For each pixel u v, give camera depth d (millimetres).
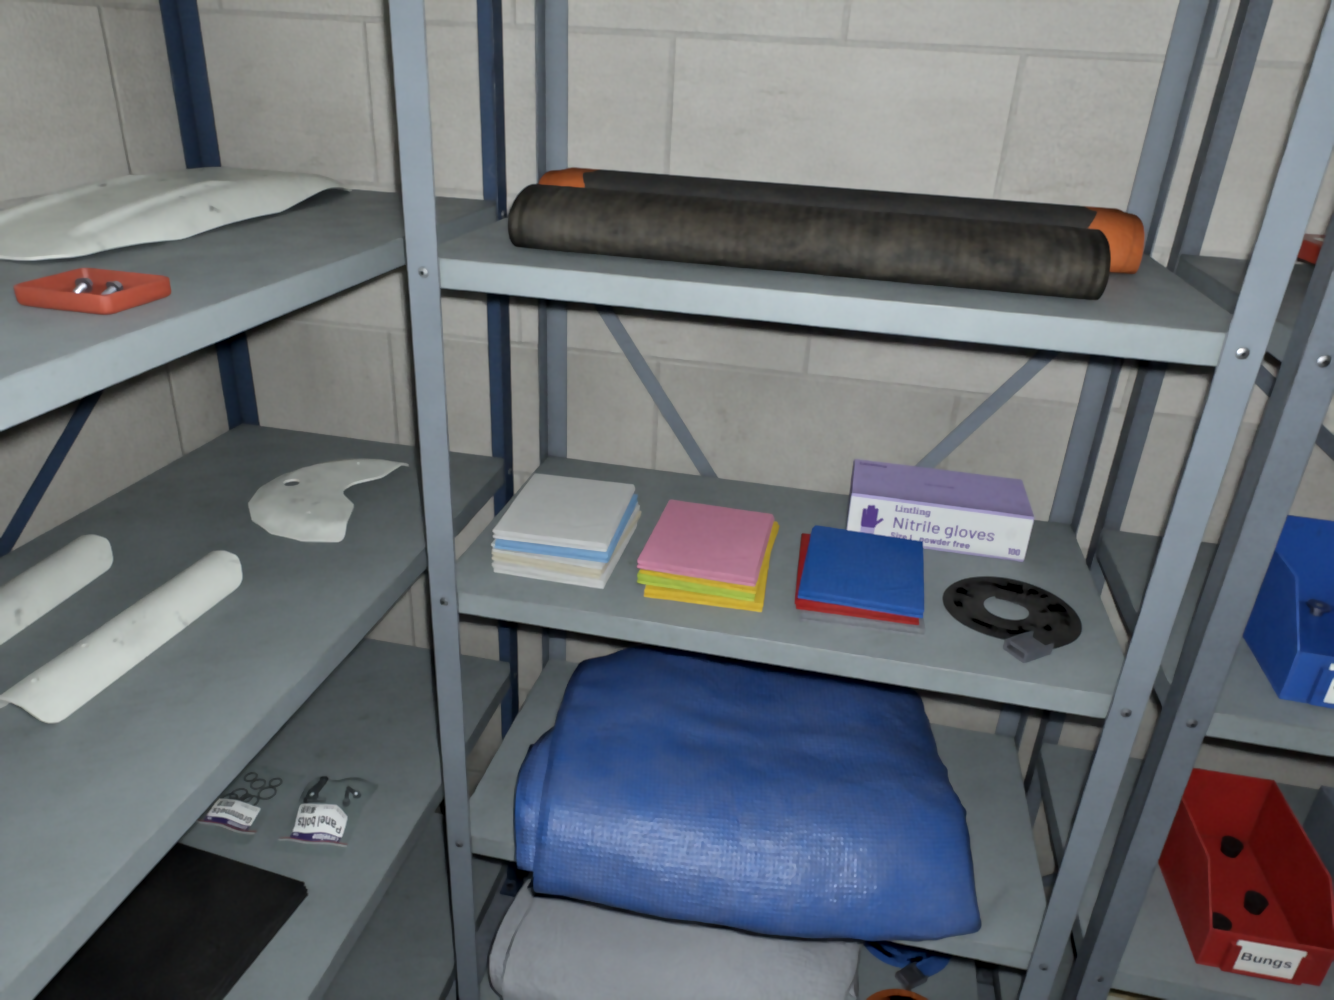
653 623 1080
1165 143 1147
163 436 1419
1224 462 865
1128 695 985
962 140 1211
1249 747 1481
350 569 1153
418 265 955
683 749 1260
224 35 1360
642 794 1182
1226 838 1326
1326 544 1152
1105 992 1159
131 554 1160
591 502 1222
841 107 1225
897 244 909
